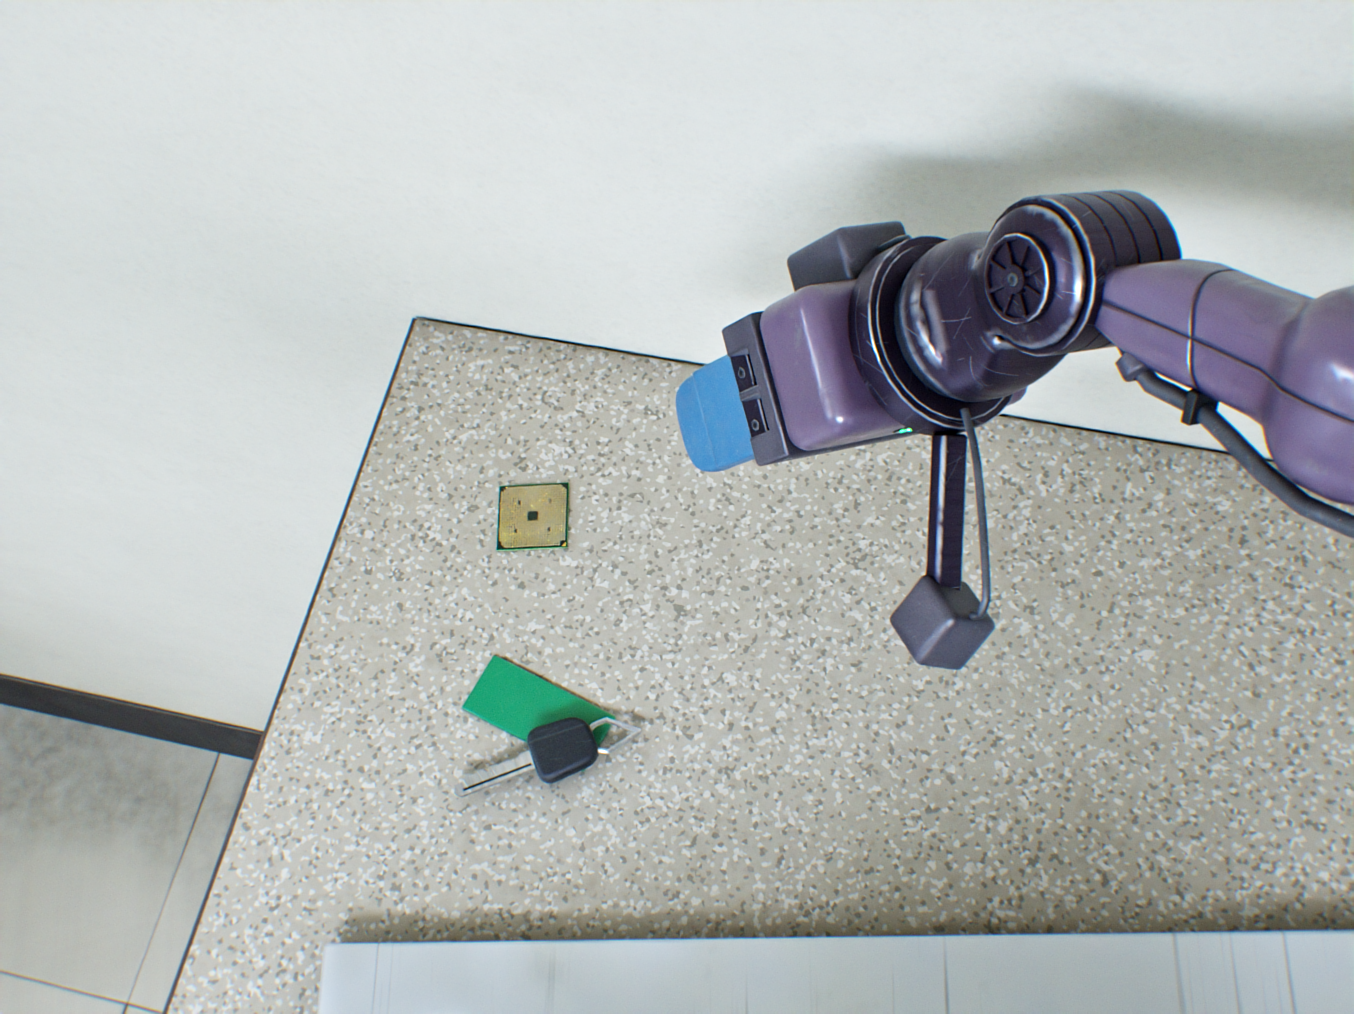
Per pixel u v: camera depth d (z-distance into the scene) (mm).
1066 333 581
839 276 675
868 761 847
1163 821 820
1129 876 811
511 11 744
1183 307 552
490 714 876
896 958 788
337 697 890
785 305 654
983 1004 776
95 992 1810
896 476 910
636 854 840
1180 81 682
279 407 1134
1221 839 814
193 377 1127
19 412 1246
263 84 833
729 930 820
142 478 1296
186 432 1205
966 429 646
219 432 1191
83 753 1924
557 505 921
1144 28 663
